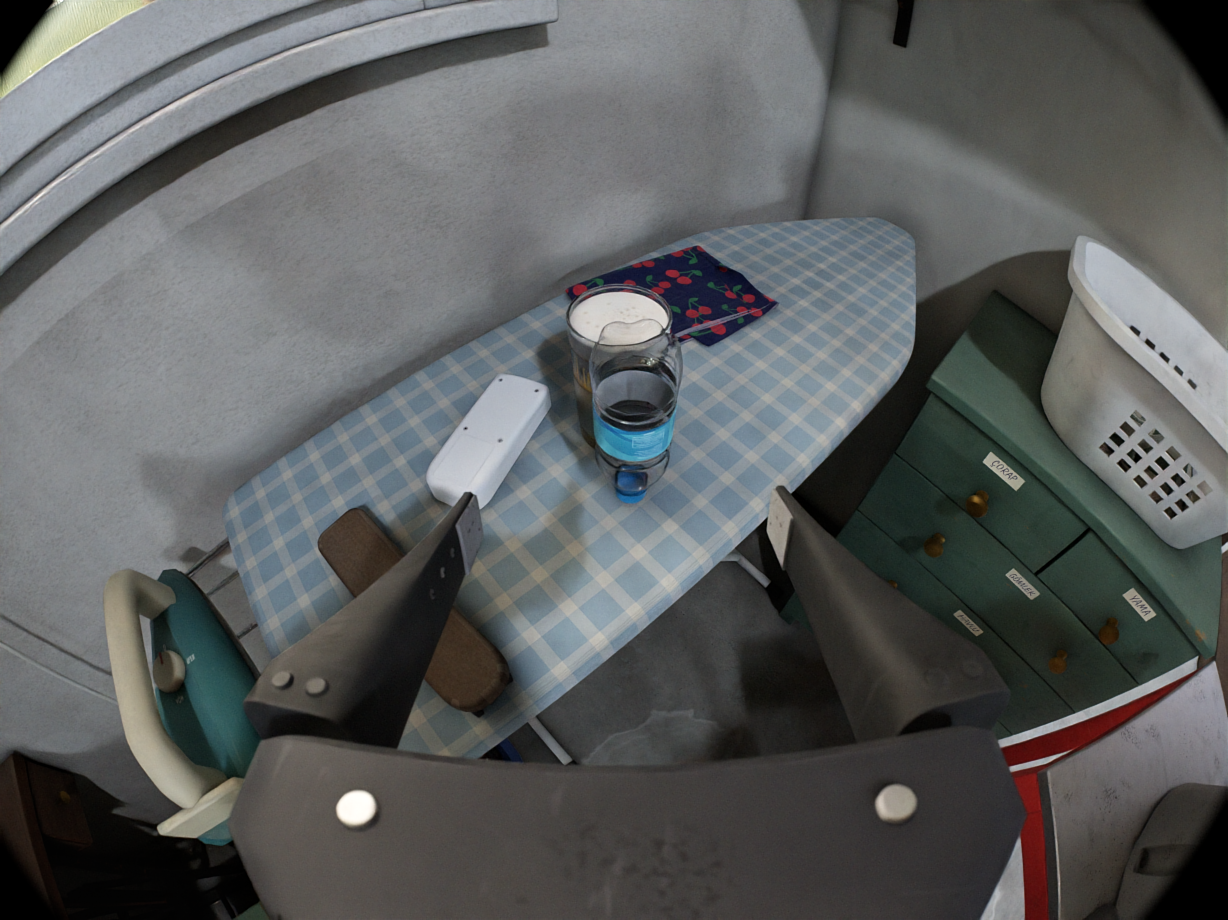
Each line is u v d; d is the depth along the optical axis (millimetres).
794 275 630
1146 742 234
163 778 187
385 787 55
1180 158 277
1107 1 223
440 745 308
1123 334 314
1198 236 310
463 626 320
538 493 433
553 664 346
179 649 288
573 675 343
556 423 479
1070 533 459
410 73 335
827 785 53
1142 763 223
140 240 262
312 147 325
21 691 307
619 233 642
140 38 179
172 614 310
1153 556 369
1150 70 239
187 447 400
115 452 336
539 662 347
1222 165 217
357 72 304
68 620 352
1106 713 407
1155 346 430
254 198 318
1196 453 289
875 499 742
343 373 496
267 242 351
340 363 486
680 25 457
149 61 199
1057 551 486
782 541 141
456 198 457
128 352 304
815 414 481
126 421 332
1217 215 264
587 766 61
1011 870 720
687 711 1105
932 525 665
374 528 365
